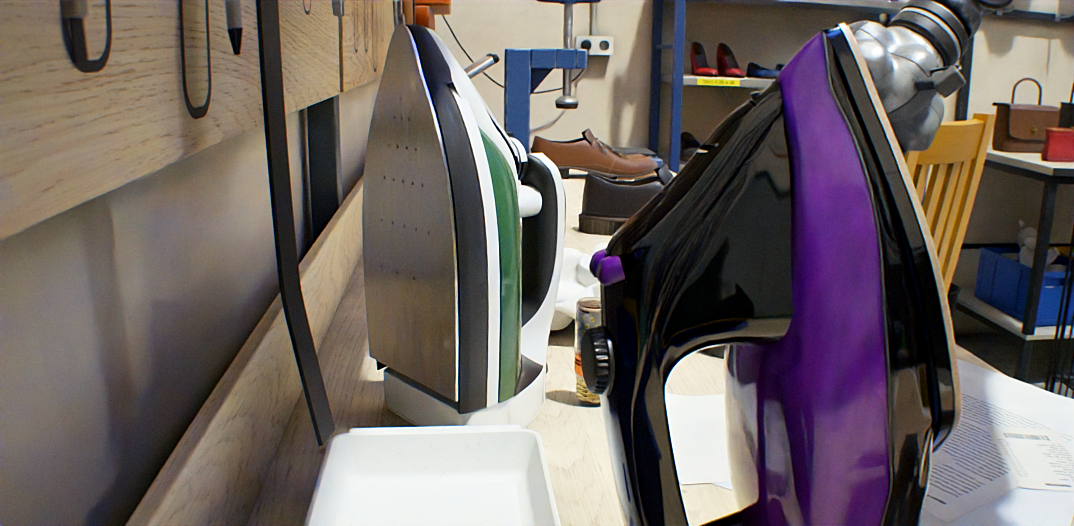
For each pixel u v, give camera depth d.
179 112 0.406
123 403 0.445
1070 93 3.369
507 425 0.570
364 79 1.270
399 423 0.649
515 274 0.593
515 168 0.612
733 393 0.397
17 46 0.240
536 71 2.075
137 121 0.348
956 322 3.594
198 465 0.409
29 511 0.330
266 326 0.591
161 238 0.515
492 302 0.582
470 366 0.582
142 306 0.479
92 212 0.408
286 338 0.644
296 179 0.980
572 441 0.625
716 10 3.118
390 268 0.615
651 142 3.188
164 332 0.518
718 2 3.025
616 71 3.139
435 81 0.553
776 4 2.984
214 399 0.465
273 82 0.428
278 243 0.443
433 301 0.580
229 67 0.499
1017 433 0.628
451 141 0.549
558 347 0.821
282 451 0.596
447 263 0.560
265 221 0.816
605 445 0.619
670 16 3.083
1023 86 3.336
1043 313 2.977
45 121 0.262
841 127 0.347
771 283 0.352
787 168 0.352
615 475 0.386
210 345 0.620
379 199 0.610
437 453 0.557
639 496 0.377
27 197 0.250
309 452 0.597
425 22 2.217
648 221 0.350
